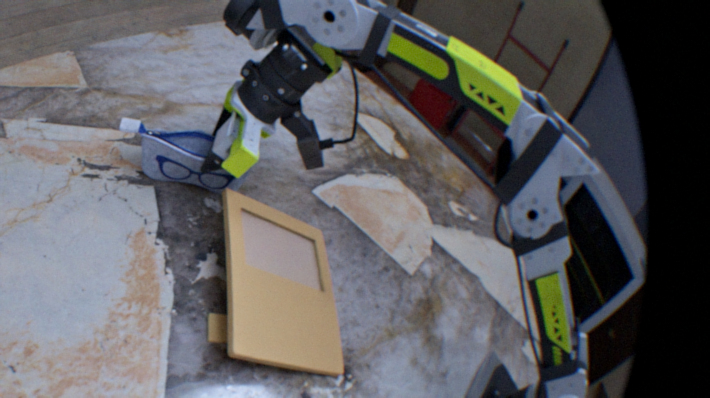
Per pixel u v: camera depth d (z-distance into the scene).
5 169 0.547
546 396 0.194
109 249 0.465
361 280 0.427
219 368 0.374
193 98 0.649
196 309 0.416
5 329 0.406
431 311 0.389
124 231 0.480
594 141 1.110
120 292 0.431
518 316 0.358
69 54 0.745
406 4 1.735
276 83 0.338
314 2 0.253
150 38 0.792
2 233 0.481
